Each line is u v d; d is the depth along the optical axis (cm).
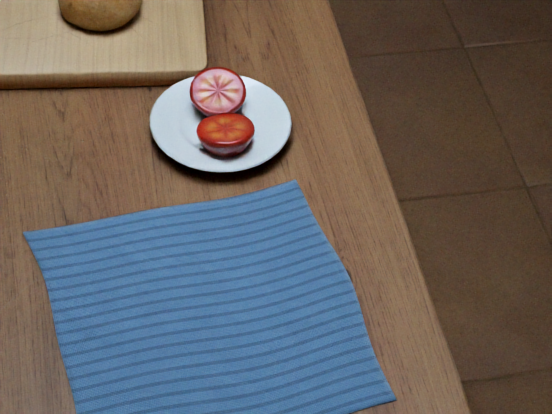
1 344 100.6
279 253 108.9
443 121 232.6
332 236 110.8
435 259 209.1
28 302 103.7
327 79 125.2
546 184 223.2
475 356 195.8
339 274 107.6
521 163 226.1
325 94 123.6
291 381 99.7
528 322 201.1
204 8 131.8
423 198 219.0
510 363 195.2
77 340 101.2
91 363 99.7
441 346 103.2
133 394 98.0
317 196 114.0
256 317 103.9
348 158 117.6
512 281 206.8
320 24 131.1
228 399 98.2
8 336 101.2
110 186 113.4
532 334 199.4
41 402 97.1
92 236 108.8
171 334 102.2
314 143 118.7
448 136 229.8
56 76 120.6
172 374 99.5
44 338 101.3
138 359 100.3
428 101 236.1
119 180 113.9
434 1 257.5
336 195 114.3
